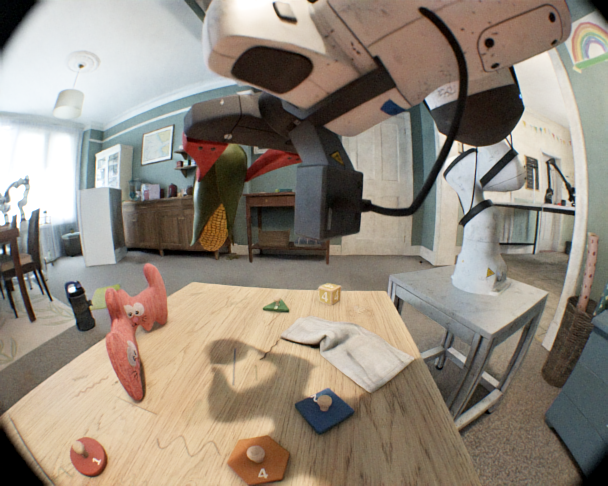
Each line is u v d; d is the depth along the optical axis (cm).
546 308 105.2
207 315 43.0
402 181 287.3
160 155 308.1
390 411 19.9
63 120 193.6
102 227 214.5
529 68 134.8
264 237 273.4
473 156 46.0
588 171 44.4
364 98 8.8
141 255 290.0
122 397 16.4
